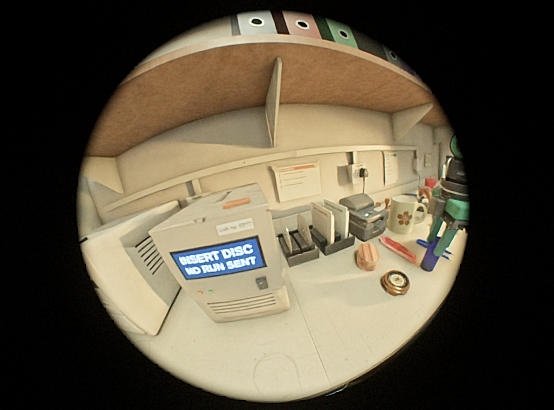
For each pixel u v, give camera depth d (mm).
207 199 277
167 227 129
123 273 142
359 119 471
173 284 269
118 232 155
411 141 559
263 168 470
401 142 546
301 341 153
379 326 133
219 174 448
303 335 162
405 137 542
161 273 242
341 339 138
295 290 264
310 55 168
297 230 473
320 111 439
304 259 342
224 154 431
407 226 309
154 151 371
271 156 445
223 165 425
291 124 439
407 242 285
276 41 132
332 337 146
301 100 386
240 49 138
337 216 383
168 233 130
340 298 214
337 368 98
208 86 220
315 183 512
